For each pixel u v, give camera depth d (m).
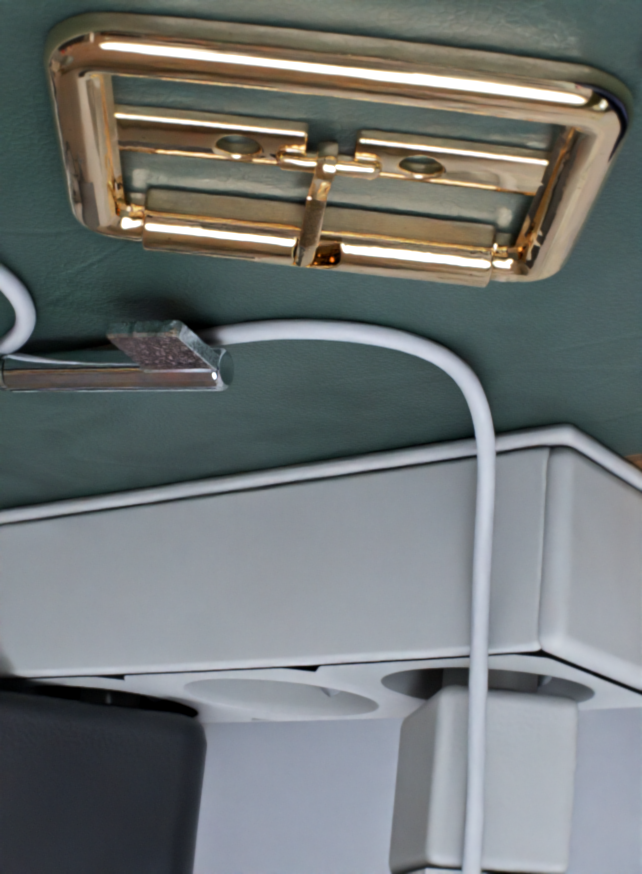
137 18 0.164
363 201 0.201
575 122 0.167
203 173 0.198
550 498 0.266
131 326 0.231
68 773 0.326
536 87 0.164
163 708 0.372
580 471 0.269
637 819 0.339
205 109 0.183
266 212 0.203
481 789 0.259
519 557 0.266
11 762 0.325
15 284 0.232
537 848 0.266
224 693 0.341
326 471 0.300
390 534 0.285
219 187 0.202
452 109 0.168
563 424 0.270
